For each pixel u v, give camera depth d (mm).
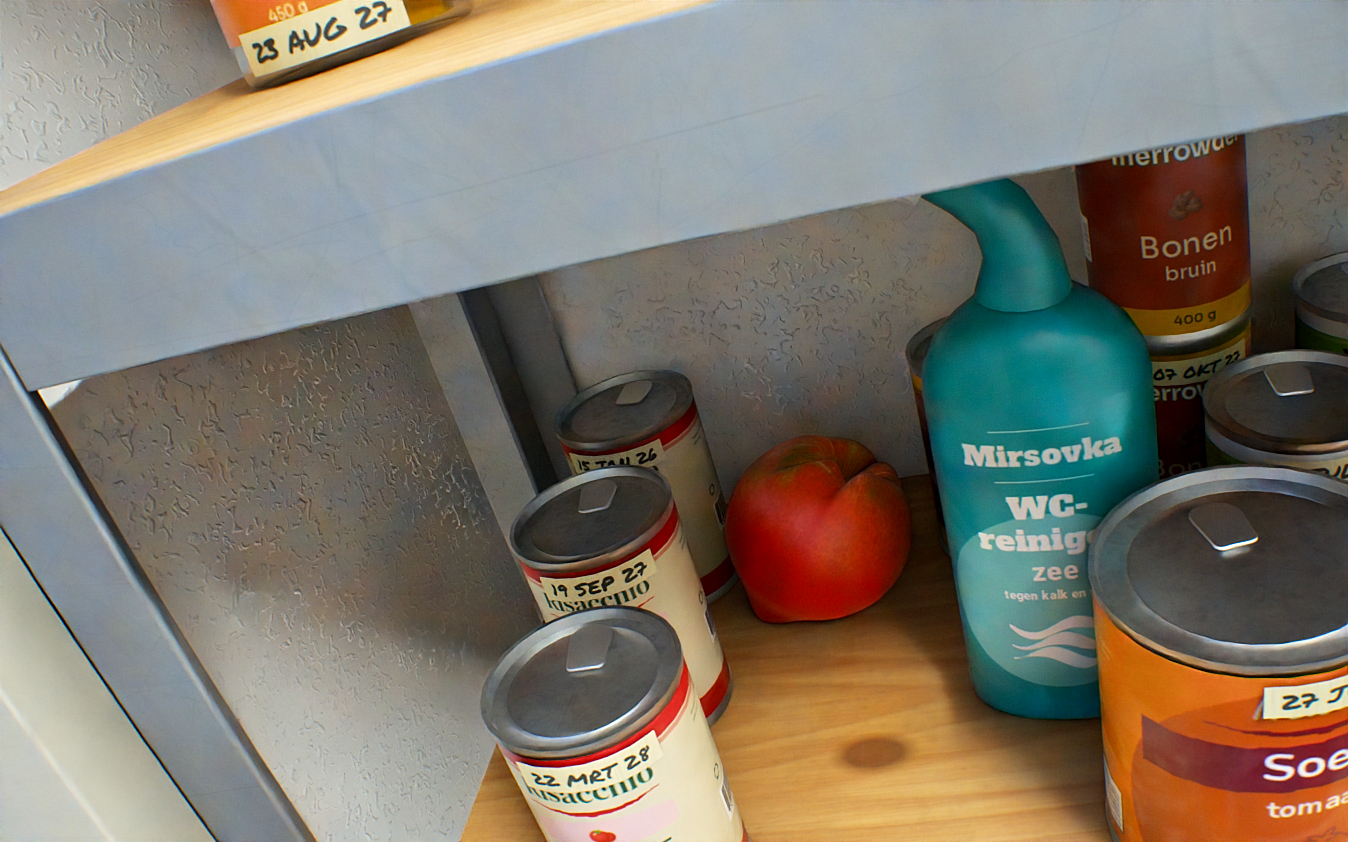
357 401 547
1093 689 411
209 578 417
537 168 197
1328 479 330
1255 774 293
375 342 574
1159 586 317
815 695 481
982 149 183
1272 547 316
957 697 454
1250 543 320
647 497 464
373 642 524
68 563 270
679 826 362
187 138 233
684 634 460
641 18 183
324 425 515
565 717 354
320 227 210
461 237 207
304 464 493
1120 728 330
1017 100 178
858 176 189
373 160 201
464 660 611
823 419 612
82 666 335
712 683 480
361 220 208
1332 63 166
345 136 199
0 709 306
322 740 469
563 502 480
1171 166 407
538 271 208
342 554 511
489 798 478
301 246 213
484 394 639
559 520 468
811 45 179
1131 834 350
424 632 573
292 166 204
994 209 338
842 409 607
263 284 219
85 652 287
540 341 605
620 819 351
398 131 197
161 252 218
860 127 184
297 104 222
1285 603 295
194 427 423
